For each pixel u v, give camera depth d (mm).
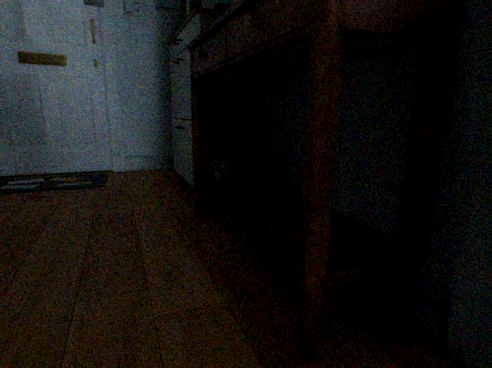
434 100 638
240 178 1191
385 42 661
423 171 670
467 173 643
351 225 871
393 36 592
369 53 786
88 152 2619
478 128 618
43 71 2388
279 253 1178
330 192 590
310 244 601
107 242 1264
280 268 1065
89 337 736
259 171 1209
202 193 1517
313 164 572
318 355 685
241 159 1262
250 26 730
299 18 584
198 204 1524
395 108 794
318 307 647
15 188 2067
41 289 932
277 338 735
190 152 1775
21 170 2471
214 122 1576
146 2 2541
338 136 1007
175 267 1067
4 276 1005
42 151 2496
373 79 854
